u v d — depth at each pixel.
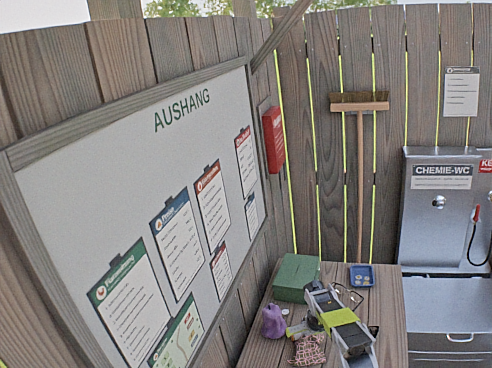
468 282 1.470
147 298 0.595
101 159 0.495
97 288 0.473
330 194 1.791
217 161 0.903
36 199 0.380
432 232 1.541
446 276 1.593
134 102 0.553
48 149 0.386
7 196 0.329
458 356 1.285
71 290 0.427
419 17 1.278
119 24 0.543
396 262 1.711
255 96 1.279
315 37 1.470
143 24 0.609
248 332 1.204
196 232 0.787
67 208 0.429
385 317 1.065
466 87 1.325
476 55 1.254
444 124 1.434
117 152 0.531
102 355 0.458
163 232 0.654
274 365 0.969
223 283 0.937
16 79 0.361
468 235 1.582
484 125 1.364
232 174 1.013
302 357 0.958
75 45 0.452
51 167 0.403
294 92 1.617
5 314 0.335
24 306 0.364
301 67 1.553
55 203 0.409
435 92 1.389
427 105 1.427
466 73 1.300
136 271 0.568
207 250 0.848
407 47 1.352
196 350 0.776
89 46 0.486
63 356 0.414
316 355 0.972
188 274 0.746
